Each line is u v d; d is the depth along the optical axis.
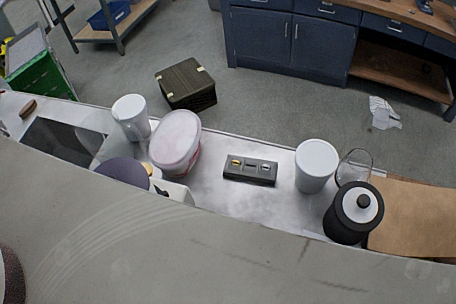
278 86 2.138
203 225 0.150
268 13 1.746
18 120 0.965
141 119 0.762
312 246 0.137
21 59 1.600
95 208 0.161
